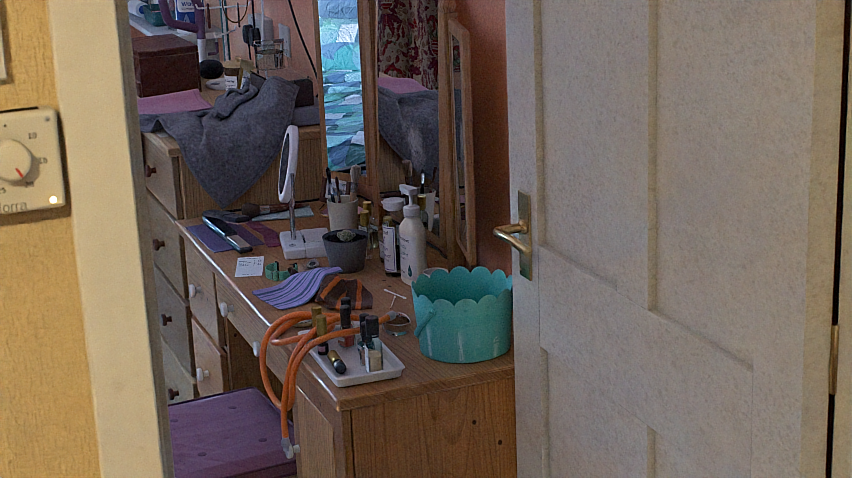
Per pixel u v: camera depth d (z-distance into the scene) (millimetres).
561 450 2538
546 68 2375
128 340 1351
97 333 1339
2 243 1300
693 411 2073
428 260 3253
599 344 2314
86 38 1267
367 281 3134
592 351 2340
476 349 2667
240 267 3258
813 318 1795
